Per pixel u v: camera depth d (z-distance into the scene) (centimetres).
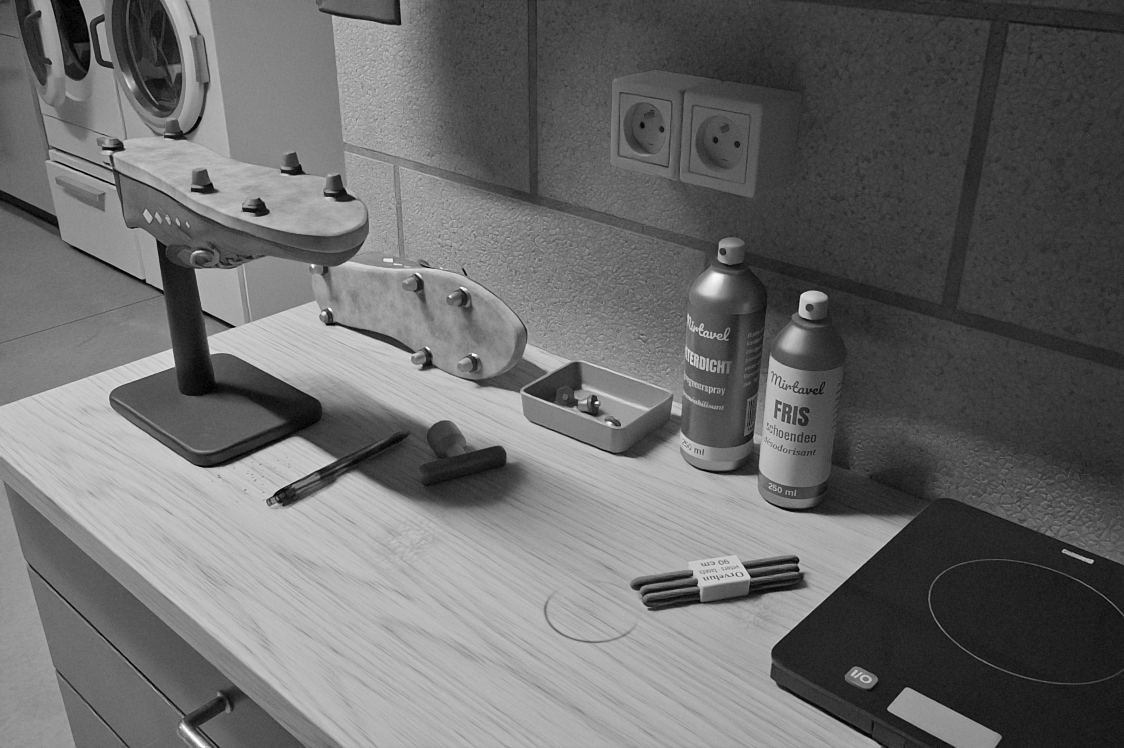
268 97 290.5
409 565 72.1
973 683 58.7
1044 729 55.6
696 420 81.3
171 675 80.1
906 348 76.3
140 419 88.4
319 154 308.5
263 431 86.2
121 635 85.6
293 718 61.0
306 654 64.0
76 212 365.6
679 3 79.9
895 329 76.4
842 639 62.1
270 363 100.8
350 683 61.8
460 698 60.7
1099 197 64.0
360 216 72.4
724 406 79.8
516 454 85.4
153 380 94.4
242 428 86.5
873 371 78.8
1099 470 69.5
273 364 100.6
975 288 71.2
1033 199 66.7
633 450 86.0
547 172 95.3
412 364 100.6
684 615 67.3
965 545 70.5
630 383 91.9
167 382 94.1
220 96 280.4
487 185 101.4
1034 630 62.8
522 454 85.4
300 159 304.2
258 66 285.4
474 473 82.8
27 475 82.6
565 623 66.6
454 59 98.8
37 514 90.9
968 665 60.1
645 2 82.0
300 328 108.3
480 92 97.9
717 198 83.4
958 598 65.5
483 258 105.4
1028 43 63.9
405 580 70.6
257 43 283.1
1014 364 71.1
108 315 328.3
